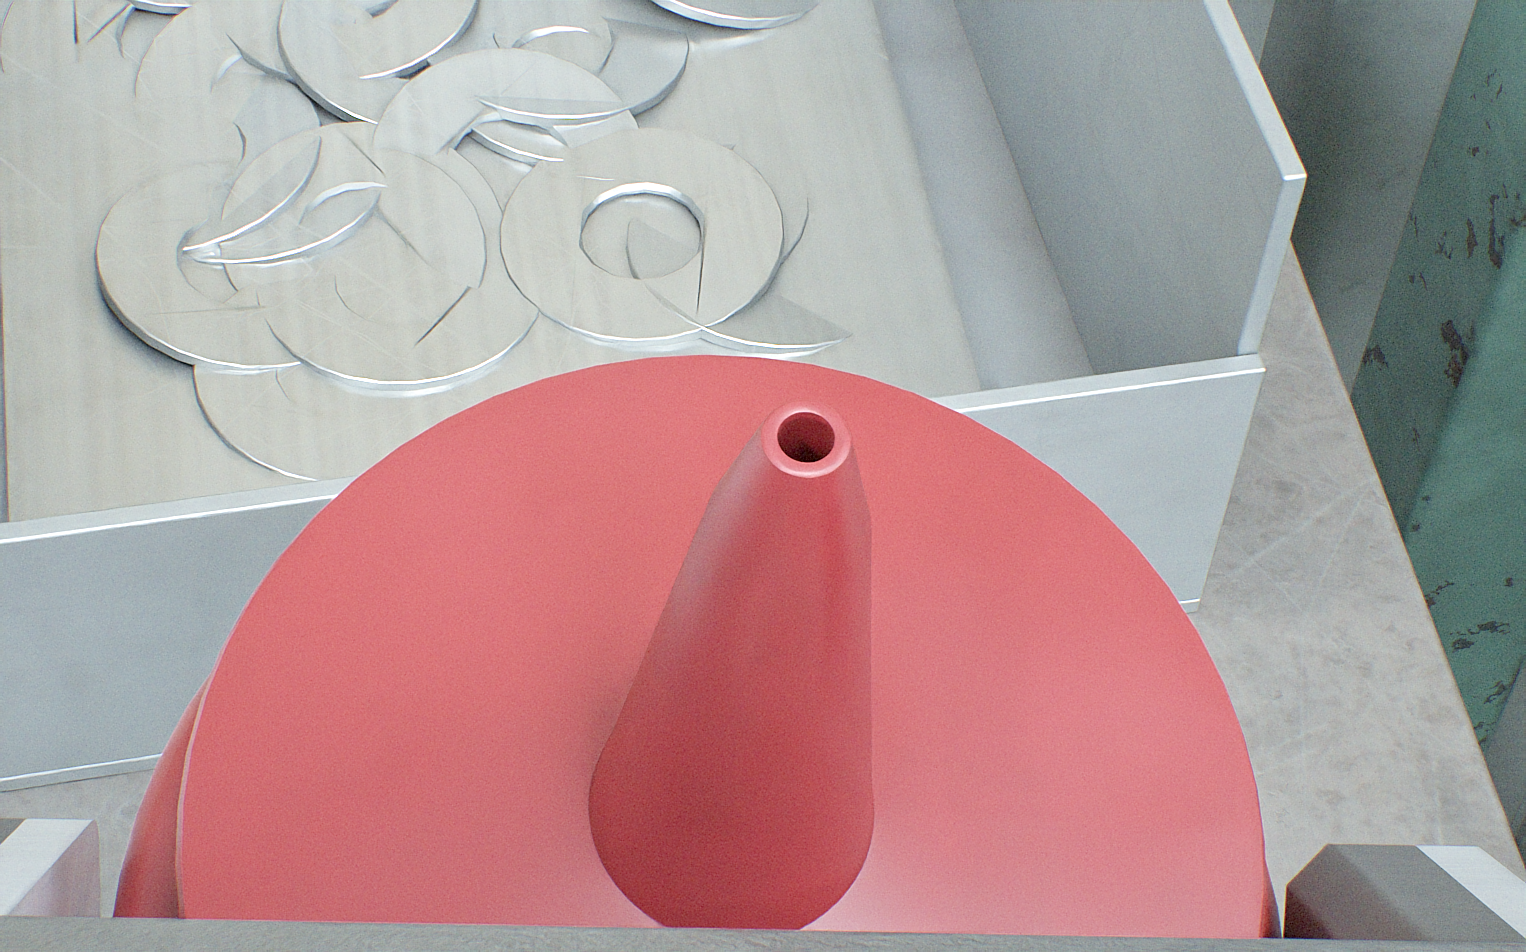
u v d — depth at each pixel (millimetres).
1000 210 456
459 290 432
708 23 469
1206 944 83
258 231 435
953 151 463
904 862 130
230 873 128
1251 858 133
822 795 120
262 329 425
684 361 142
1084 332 439
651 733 119
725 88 460
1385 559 424
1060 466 384
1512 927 130
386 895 128
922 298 436
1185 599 413
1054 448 380
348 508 137
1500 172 699
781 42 467
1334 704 408
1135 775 134
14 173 441
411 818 130
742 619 109
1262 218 364
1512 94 689
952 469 140
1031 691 135
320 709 132
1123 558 139
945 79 473
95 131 447
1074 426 378
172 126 449
